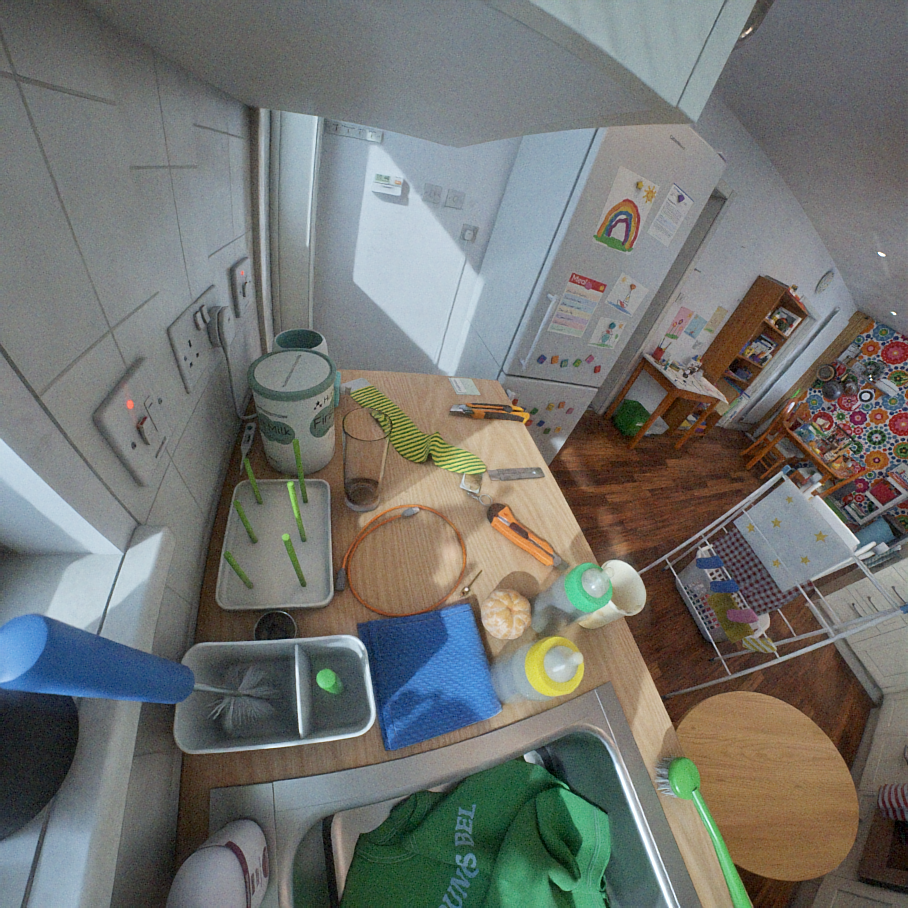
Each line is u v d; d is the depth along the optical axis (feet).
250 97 0.846
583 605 1.049
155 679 0.309
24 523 0.436
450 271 5.146
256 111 1.034
